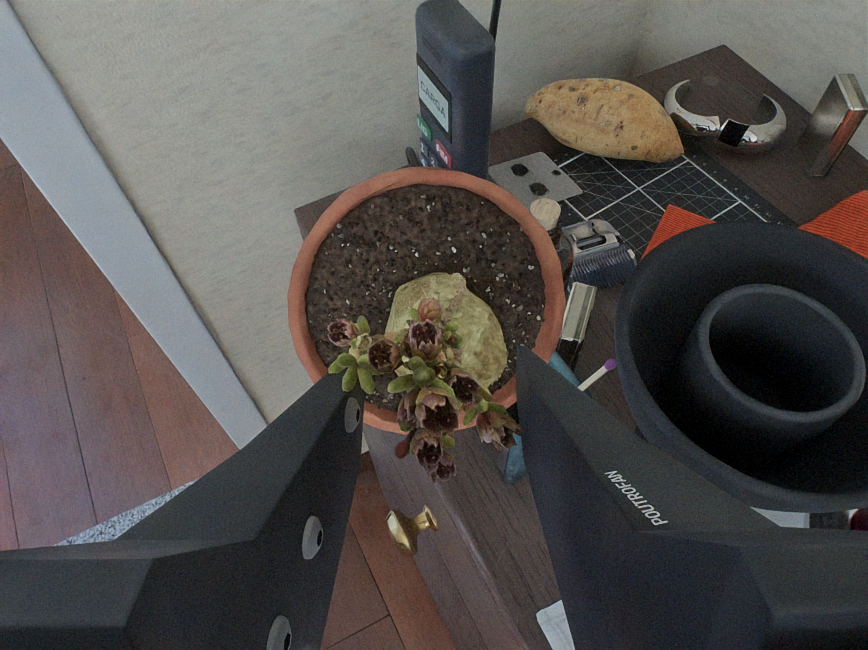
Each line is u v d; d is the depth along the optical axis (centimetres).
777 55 50.8
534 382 10.8
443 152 34.9
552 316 16.5
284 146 54.6
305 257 15.3
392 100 56.2
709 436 28.7
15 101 40.7
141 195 51.7
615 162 47.6
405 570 109.5
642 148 44.7
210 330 68.7
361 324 11.8
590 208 45.3
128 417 126.7
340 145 57.4
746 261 31.7
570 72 63.7
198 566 5.9
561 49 60.7
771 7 49.5
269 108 51.1
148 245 54.8
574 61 62.8
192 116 48.5
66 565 5.1
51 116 42.5
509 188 45.1
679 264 31.1
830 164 45.4
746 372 33.5
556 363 32.3
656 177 46.7
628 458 8.5
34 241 152.1
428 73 32.7
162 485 119.1
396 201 15.5
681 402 29.6
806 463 29.9
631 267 41.5
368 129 57.5
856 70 45.3
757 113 49.1
